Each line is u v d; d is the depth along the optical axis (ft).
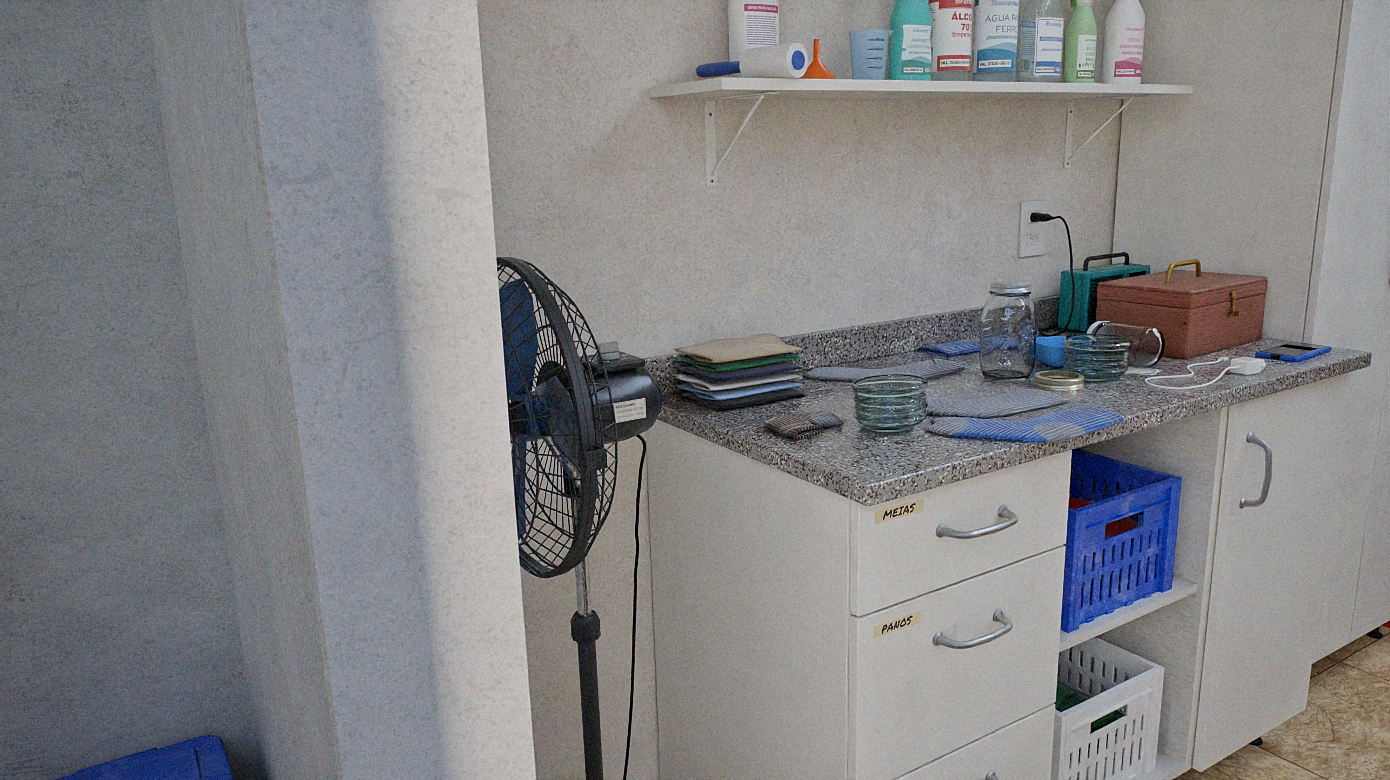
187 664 4.717
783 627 4.898
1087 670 6.636
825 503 4.456
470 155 2.677
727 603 5.324
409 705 2.881
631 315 5.668
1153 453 6.242
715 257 5.904
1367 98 6.505
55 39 3.998
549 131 5.198
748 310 6.107
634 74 5.399
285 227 2.461
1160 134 7.394
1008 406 5.179
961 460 4.435
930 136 6.651
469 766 3.025
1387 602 8.182
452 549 2.862
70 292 4.186
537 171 5.203
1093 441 4.926
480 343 2.792
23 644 4.334
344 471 2.652
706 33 5.591
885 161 6.479
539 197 5.236
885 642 4.521
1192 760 6.419
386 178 2.570
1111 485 6.258
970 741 5.001
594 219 5.431
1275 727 7.410
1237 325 6.605
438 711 2.934
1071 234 7.625
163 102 4.088
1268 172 6.776
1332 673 8.126
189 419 4.524
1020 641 5.072
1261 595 6.370
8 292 4.070
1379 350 7.265
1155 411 5.170
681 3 5.472
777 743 5.108
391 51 2.519
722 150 5.792
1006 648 5.019
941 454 4.525
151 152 4.250
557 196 5.290
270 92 2.387
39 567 4.312
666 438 5.624
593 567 5.846
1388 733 7.295
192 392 4.510
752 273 6.071
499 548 2.943
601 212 5.446
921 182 6.685
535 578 5.650
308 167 2.464
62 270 4.156
